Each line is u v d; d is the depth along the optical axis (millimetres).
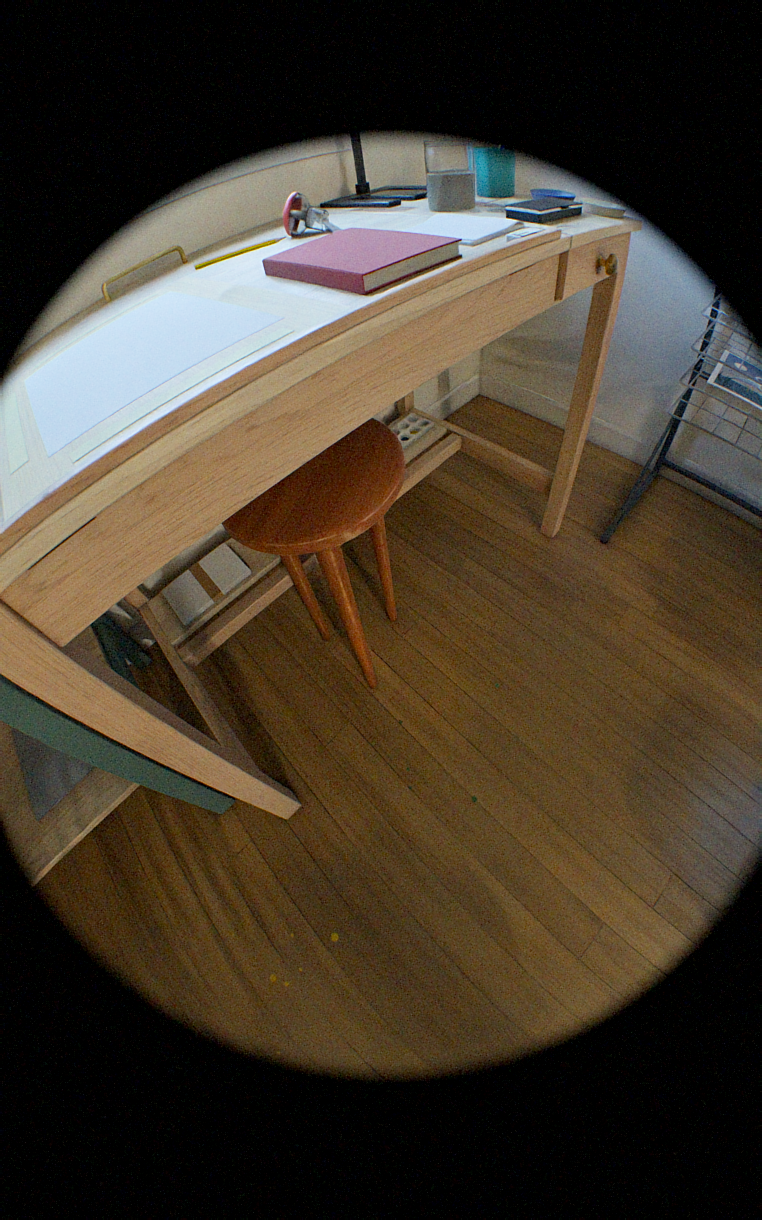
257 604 974
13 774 720
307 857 809
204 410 272
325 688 1020
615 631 1007
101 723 365
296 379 310
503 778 851
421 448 1221
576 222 500
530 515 1265
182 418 262
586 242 480
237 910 761
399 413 1373
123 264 632
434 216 528
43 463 254
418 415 1287
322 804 866
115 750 545
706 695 881
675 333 1000
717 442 1095
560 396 1428
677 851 717
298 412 359
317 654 1078
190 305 409
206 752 515
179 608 959
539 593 1099
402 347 404
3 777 717
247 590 1235
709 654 935
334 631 1112
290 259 426
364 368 385
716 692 880
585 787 816
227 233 736
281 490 592
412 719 948
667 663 939
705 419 1084
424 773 877
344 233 476
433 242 395
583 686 939
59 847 632
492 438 1509
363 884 769
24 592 261
